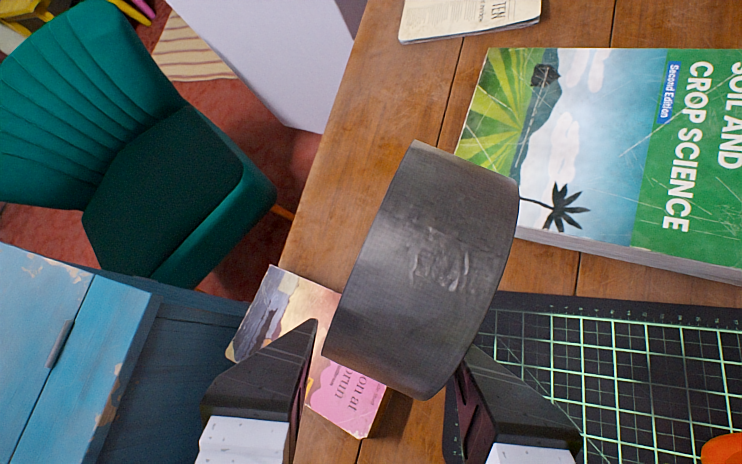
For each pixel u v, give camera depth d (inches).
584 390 12.91
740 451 9.62
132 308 14.54
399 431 14.66
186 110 45.43
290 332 5.82
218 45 44.88
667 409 11.98
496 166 15.12
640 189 12.97
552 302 14.14
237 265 57.18
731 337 12.00
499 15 19.04
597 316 13.48
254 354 5.08
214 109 71.46
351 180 19.36
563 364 13.37
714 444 10.28
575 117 14.67
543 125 15.03
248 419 4.12
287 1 32.08
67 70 39.77
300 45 37.54
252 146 64.49
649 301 13.16
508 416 4.39
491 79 16.57
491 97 16.28
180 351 16.43
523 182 14.48
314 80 43.05
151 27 90.21
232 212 40.80
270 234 56.87
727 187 12.10
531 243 15.19
